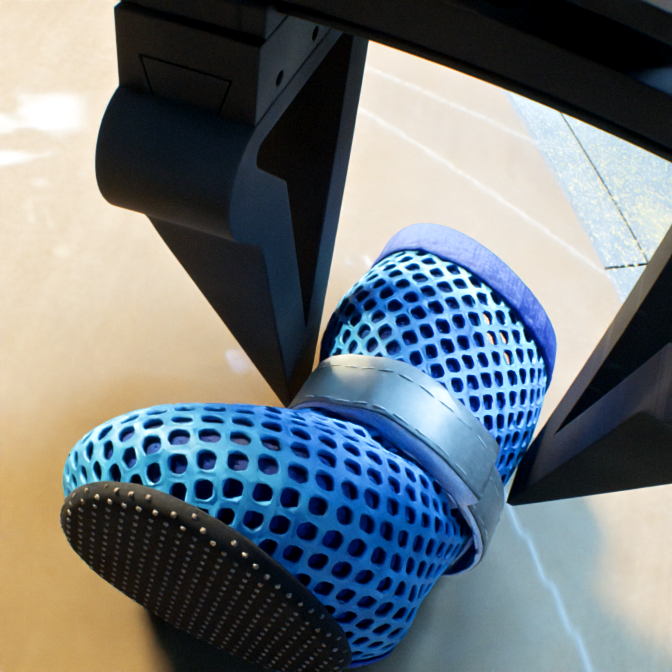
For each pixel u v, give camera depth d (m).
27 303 0.176
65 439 0.166
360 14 0.082
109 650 0.151
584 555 0.178
